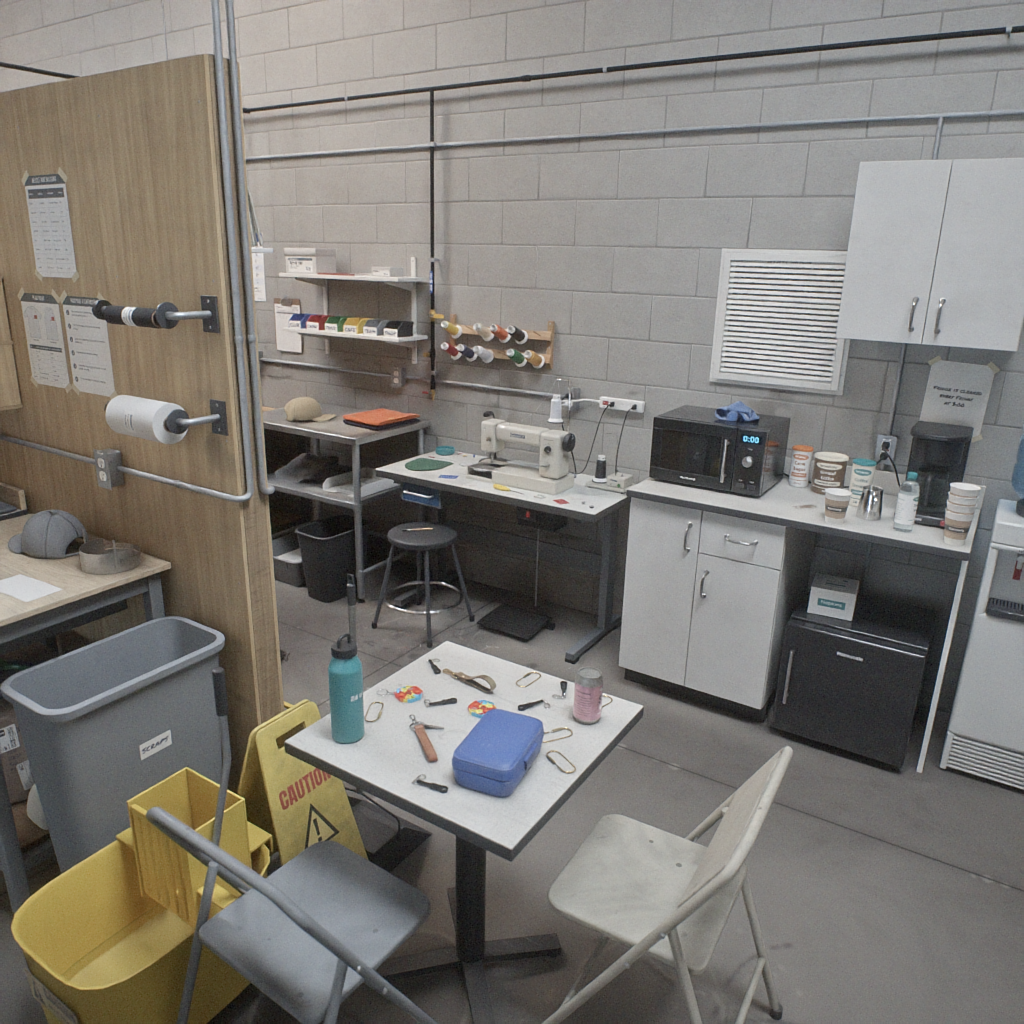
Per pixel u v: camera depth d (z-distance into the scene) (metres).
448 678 2.037
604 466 3.719
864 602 3.152
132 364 2.204
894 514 2.858
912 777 2.887
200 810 1.994
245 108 4.520
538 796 1.597
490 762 1.580
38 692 2.000
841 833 2.594
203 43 4.663
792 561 3.094
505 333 3.941
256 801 2.174
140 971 1.599
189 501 2.216
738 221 3.287
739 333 3.381
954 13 2.722
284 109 4.453
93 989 1.561
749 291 3.314
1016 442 2.943
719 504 3.005
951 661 3.258
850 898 2.324
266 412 4.516
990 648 2.729
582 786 2.803
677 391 3.614
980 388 2.961
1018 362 2.878
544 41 3.543
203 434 2.107
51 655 2.586
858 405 3.212
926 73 2.810
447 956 2.039
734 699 3.172
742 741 3.088
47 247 2.291
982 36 2.696
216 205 1.873
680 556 3.147
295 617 4.048
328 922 1.665
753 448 3.032
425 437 4.485
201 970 1.748
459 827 1.512
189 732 2.141
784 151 3.127
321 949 1.599
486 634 3.918
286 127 4.477
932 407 3.065
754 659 3.083
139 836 1.872
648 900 1.745
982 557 3.100
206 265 1.938
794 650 2.981
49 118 2.139
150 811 1.491
